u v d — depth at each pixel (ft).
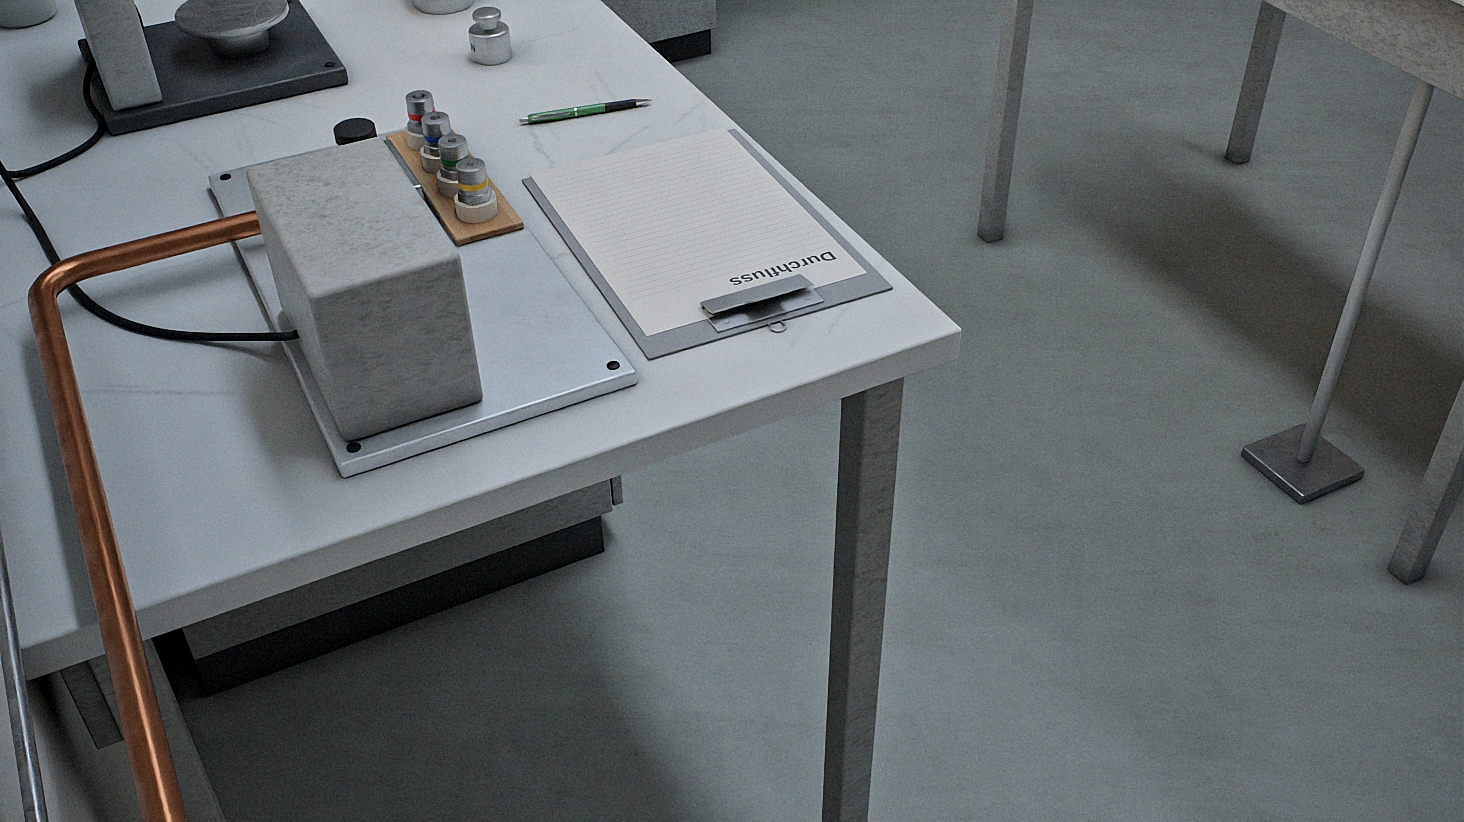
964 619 6.944
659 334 3.824
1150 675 6.659
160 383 3.696
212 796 3.647
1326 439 7.964
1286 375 8.420
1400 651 6.756
